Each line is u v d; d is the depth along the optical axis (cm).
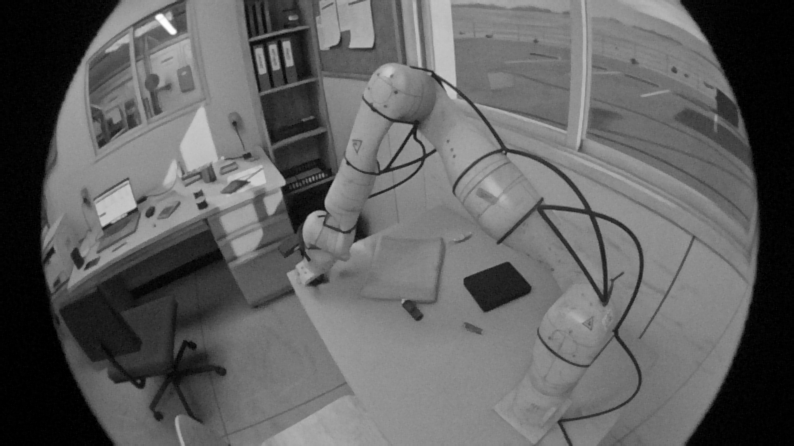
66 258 101.8
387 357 68.2
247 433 113.3
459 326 73.3
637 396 64.9
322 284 89.4
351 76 141.2
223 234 146.1
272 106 196.4
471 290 79.7
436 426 53.3
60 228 99.0
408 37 98.4
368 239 104.8
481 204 39.6
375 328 75.3
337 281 90.0
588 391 52.8
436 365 65.2
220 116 180.2
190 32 143.2
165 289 198.3
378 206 181.0
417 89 43.3
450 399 58.0
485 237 99.8
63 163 108.6
